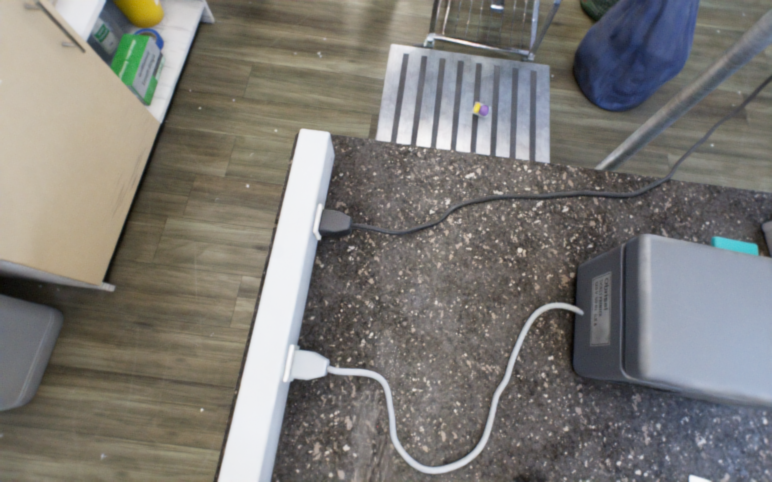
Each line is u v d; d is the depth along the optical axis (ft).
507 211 1.561
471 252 1.500
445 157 1.623
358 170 1.585
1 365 3.523
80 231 3.679
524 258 1.503
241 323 4.280
